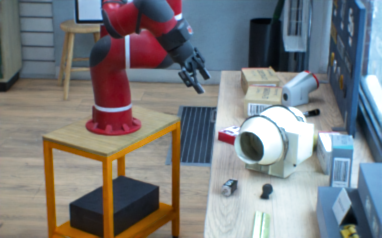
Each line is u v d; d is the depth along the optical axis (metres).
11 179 3.732
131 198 2.978
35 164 3.906
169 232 3.248
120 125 2.844
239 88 3.003
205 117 4.584
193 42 5.154
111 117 2.828
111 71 2.736
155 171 3.843
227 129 2.490
